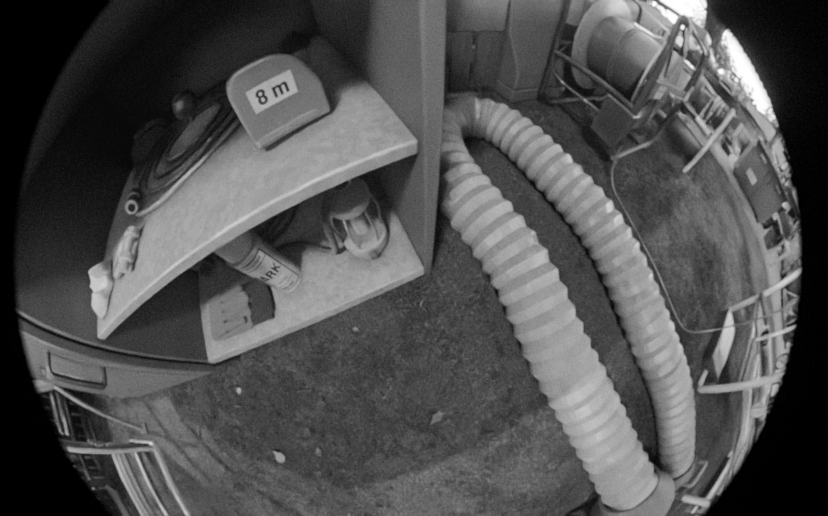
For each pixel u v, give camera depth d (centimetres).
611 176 61.7
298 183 16.3
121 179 22.6
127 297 13.9
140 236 16.9
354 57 21.5
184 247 15.2
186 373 32.0
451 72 71.2
